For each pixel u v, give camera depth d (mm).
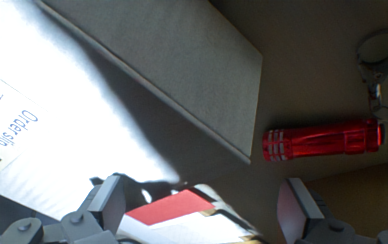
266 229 330
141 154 138
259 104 184
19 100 125
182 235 372
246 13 139
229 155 123
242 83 137
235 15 141
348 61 146
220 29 137
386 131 176
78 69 103
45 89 116
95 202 131
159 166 143
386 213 184
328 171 222
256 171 243
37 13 87
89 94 112
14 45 100
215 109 121
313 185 232
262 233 342
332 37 138
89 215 120
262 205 288
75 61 100
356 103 165
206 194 295
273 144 188
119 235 478
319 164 218
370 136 163
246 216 315
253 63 147
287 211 137
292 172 233
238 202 294
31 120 135
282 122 192
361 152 169
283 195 143
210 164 132
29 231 112
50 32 92
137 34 105
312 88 165
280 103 179
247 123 132
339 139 170
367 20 128
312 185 233
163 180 154
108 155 146
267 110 186
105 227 130
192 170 139
